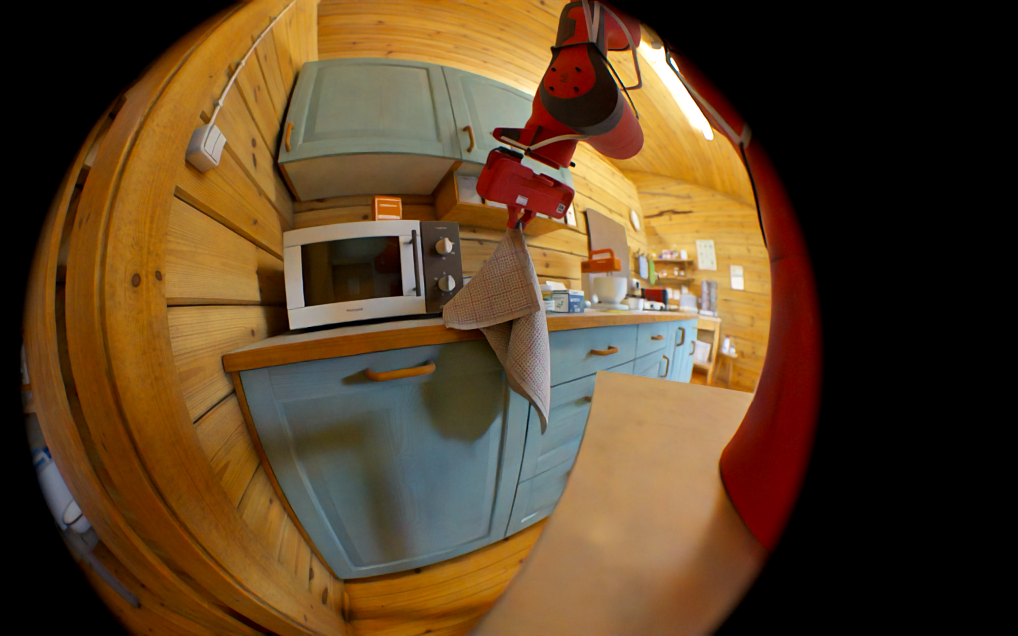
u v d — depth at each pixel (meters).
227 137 0.188
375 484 0.447
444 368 0.430
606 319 0.514
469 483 0.517
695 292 1.639
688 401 0.136
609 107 0.072
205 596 0.269
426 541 0.537
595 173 1.089
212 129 0.117
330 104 0.413
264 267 0.505
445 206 0.785
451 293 0.577
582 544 0.063
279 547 0.309
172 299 0.175
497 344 0.399
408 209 0.870
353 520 0.456
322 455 0.403
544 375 0.362
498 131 0.222
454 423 0.463
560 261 1.130
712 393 0.126
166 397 0.146
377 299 0.533
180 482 0.133
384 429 0.425
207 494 0.172
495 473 0.543
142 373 0.112
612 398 0.190
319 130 0.440
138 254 0.091
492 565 0.621
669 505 0.056
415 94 0.468
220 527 0.168
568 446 0.606
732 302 1.001
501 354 0.411
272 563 0.239
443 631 0.374
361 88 0.414
